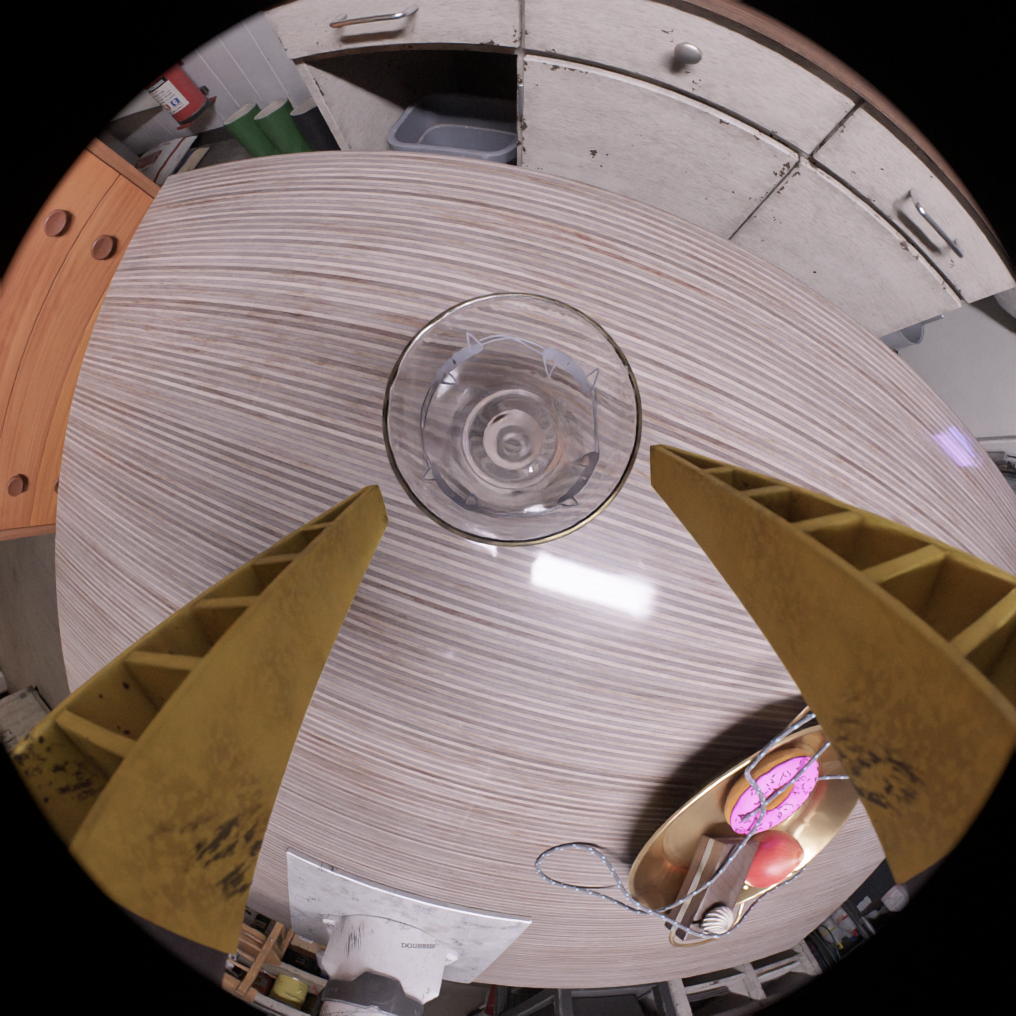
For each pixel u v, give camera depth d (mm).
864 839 295
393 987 192
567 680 275
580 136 411
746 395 260
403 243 256
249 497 269
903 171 177
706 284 255
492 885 293
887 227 282
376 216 254
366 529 93
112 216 298
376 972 209
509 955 307
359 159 249
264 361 262
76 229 242
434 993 214
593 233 254
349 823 289
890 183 211
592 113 356
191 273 256
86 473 270
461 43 259
